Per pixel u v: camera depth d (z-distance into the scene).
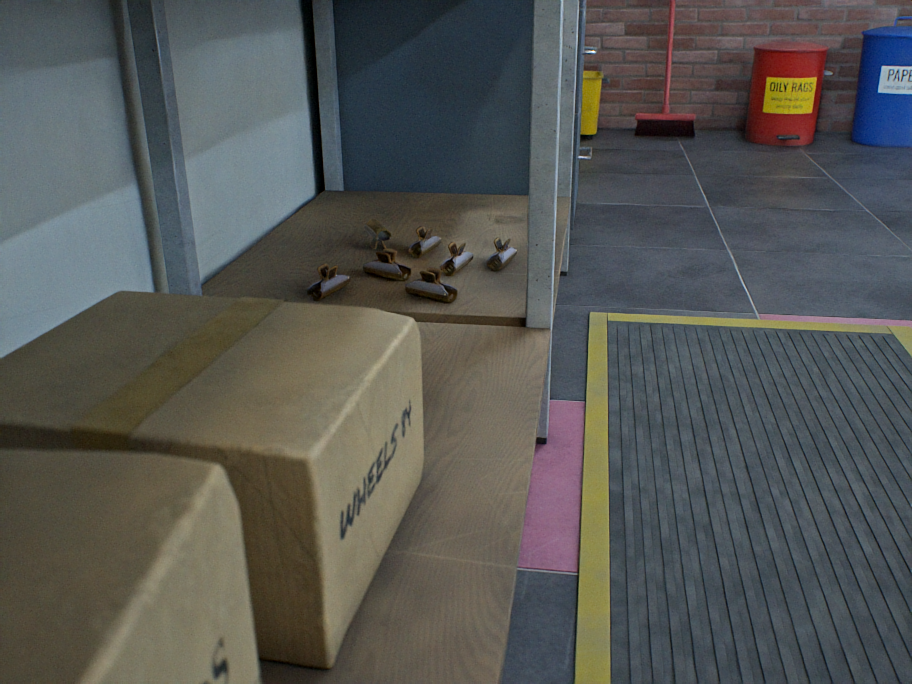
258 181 1.888
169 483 0.466
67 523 0.433
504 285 1.548
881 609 1.056
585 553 1.164
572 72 2.048
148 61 1.295
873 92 3.790
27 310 1.130
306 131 2.184
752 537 1.191
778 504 1.264
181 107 1.520
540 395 1.144
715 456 1.391
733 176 3.319
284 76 2.012
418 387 0.890
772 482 1.319
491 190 2.227
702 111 4.255
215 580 0.470
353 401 0.692
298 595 0.666
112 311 0.878
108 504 0.448
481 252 1.733
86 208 1.250
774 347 1.792
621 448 1.420
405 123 2.194
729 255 2.396
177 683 0.415
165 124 1.329
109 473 0.476
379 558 0.806
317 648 0.684
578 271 2.280
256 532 0.650
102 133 1.281
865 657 0.983
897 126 3.781
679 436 1.455
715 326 1.905
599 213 2.828
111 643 0.357
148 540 0.419
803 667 0.970
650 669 0.969
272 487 0.632
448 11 2.075
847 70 4.086
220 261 1.714
